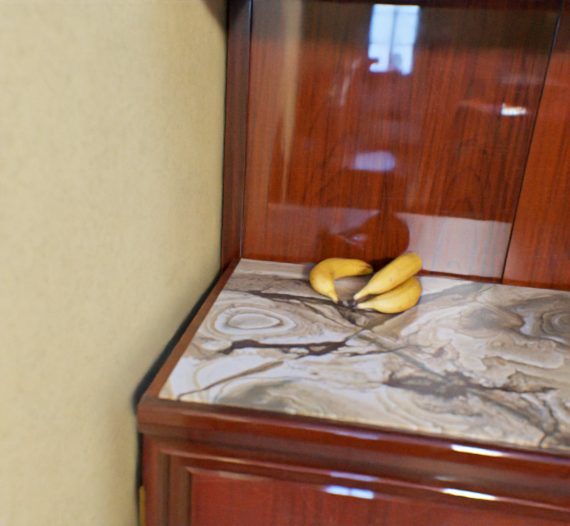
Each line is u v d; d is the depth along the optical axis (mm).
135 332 610
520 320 747
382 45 808
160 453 534
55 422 466
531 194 848
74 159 446
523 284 892
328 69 826
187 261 762
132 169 554
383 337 667
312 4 802
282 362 592
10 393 400
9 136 366
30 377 421
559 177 837
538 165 835
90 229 484
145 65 559
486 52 796
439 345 658
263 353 608
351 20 803
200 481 552
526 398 560
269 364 586
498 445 489
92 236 489
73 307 471
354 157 860
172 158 661
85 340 499
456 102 820
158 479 543
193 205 760
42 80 395
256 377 560
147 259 619
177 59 643
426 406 532
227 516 561
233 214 900
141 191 582
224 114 865
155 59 582
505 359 636
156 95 594
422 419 511
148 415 509
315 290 799
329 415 507
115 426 588
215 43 780
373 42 808
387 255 902
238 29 814
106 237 515
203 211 810
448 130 833
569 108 807
